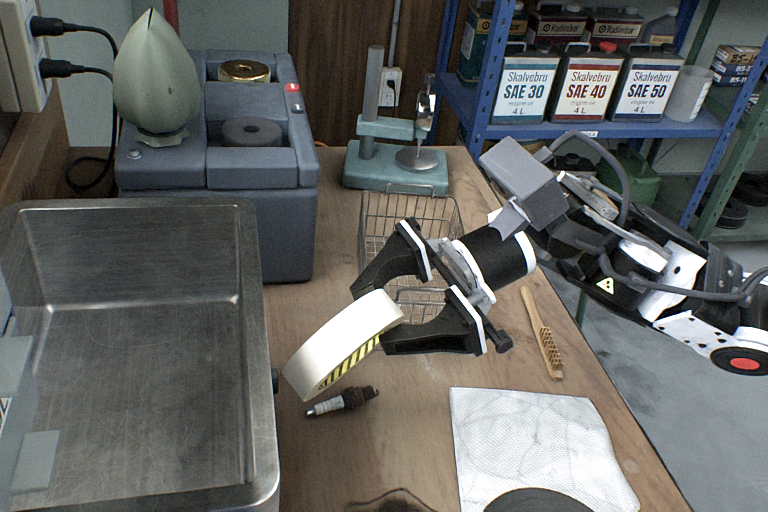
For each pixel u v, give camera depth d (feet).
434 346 1.774
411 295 2.663
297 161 2.353
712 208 7.648
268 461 1.200
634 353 6.748
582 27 7.004
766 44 6.409
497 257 1.818
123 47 2.096
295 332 2.429
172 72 2.100
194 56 2.946
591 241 1.905
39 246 1.797
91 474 1.520
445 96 7.142
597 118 6.704
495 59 6.231
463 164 3.575
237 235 1.896
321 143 7.240
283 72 2.918
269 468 1.189
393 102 7.436
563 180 1.934
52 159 2.943
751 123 7.046
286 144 2.607
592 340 6.835
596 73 6.387
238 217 1.830
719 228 8.084
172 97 2.131
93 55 4.373
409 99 7.625
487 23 6.741
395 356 2.385
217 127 2.534
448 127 7.957
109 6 5.114
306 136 2.471
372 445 2.074
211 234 1.881
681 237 1.857
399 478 1.991
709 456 5.814
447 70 7.499
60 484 1.494
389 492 1.948
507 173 1.721
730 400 6.372
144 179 2.216
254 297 1.542
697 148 8.928
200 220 1.845
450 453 2.081
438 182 3.222
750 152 7.213
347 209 3.111
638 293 1.948
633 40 7.196
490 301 1.791
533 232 1.934
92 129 4.228
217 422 1.666
